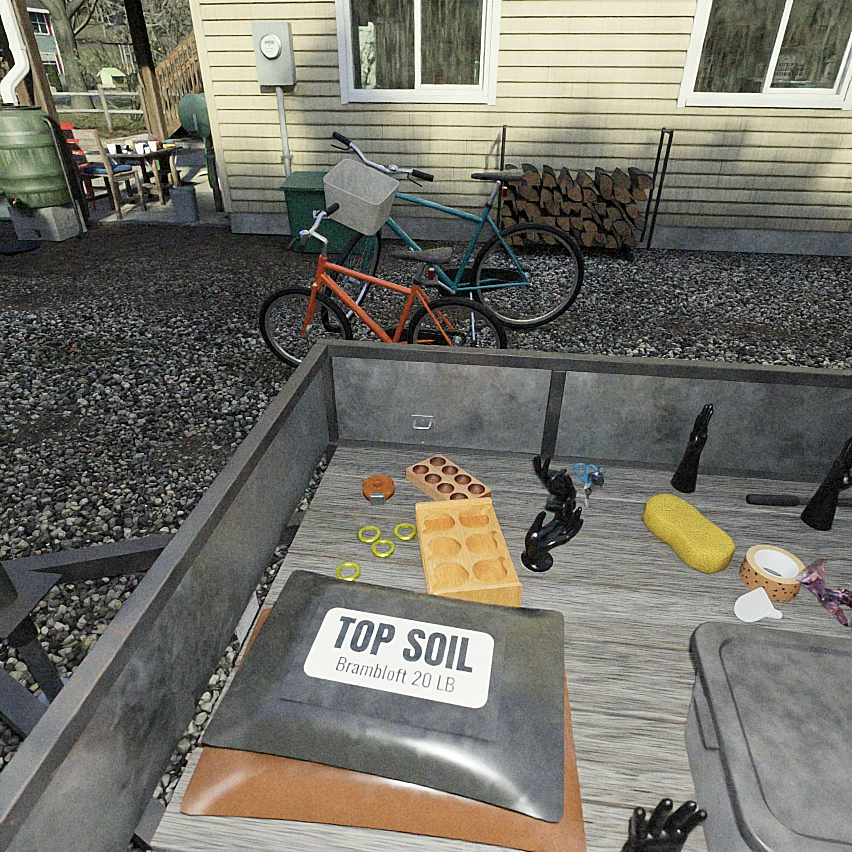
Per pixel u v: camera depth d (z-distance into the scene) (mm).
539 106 4764
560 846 735
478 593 1090
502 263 4823
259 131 5161
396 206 5357
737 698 740
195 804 777
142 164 7054
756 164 4774
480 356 1433
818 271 4688
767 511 1386
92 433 2552
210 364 3163
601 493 1442
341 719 753
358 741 738
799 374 1346
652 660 1033
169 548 843
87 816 691
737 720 709
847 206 4854
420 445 1622
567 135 4849
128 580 1847
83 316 3767
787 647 804
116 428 2592
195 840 788
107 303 3989
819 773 660
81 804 678
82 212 5898
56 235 5412
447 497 1380
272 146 5213
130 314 3809
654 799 834
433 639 857
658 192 4597
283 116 5006
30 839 600
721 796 725
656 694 976
